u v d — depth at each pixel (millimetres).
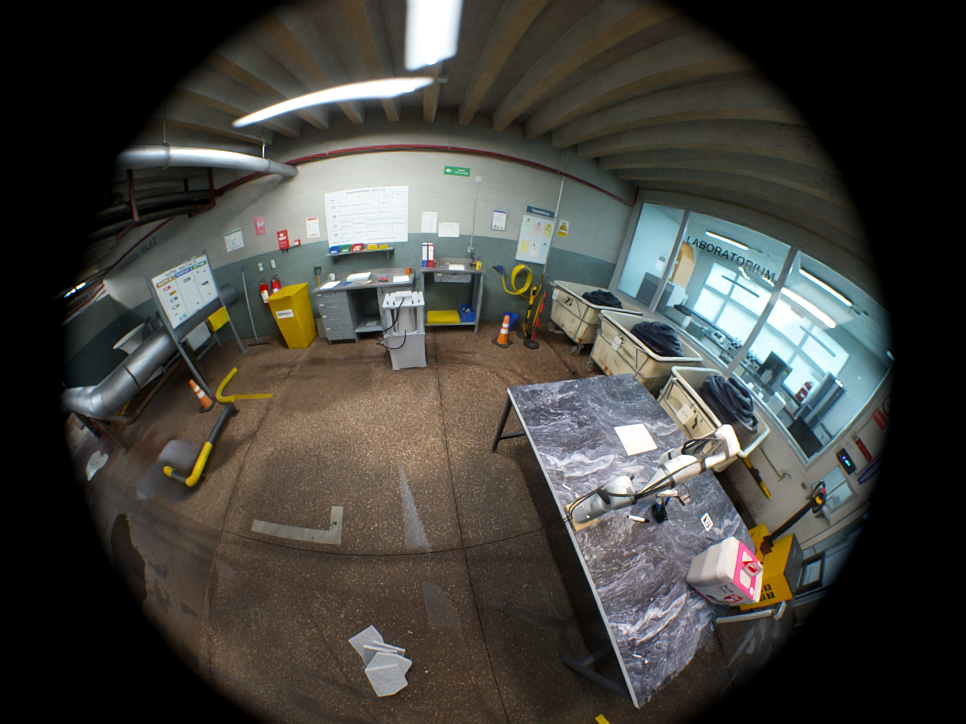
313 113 851
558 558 1103
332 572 833
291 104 496
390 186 2041
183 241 1070
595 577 518
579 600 836
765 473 924
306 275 2459
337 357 2572
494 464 1713
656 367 1765
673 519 658
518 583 970
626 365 2082
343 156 1582
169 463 702
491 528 1284
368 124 1385
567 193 2476
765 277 952
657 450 1012
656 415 1258
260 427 1521
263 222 1701
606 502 573
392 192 2102
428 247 2461
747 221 925
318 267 2432
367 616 669
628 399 1374
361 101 1035
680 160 1007
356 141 1500
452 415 2086
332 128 1262
